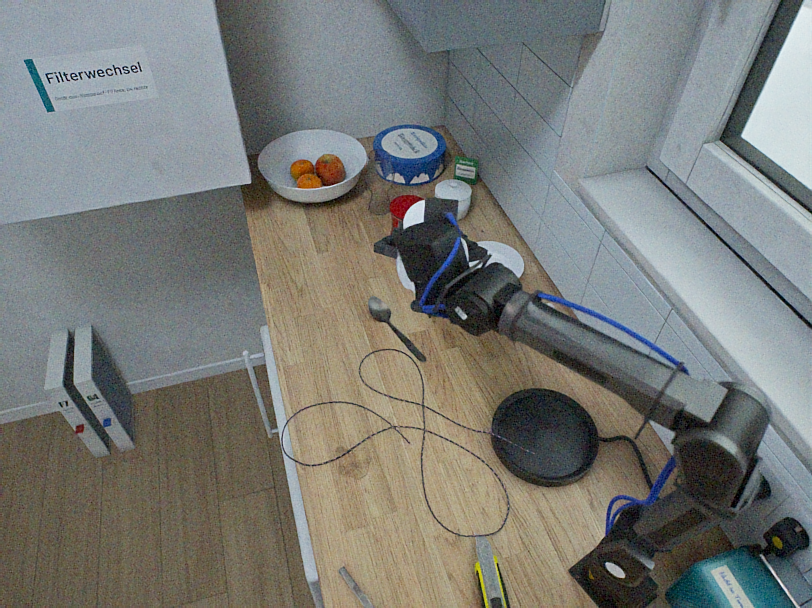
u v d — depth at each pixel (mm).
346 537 881
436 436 1004
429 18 823
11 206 1168
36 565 1701
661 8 870
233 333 2074
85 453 1957
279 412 1097
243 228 1772
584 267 1128
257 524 1799
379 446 989
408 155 1481
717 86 865
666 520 639
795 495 733
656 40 908
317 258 1314
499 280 655
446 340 1152
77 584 1667
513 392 1069
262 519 1810
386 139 1533
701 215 983
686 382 553
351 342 1146
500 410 1019
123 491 1867
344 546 872
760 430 530
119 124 1120
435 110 1685
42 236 1588
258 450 1976
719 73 856
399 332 1163
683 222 980
